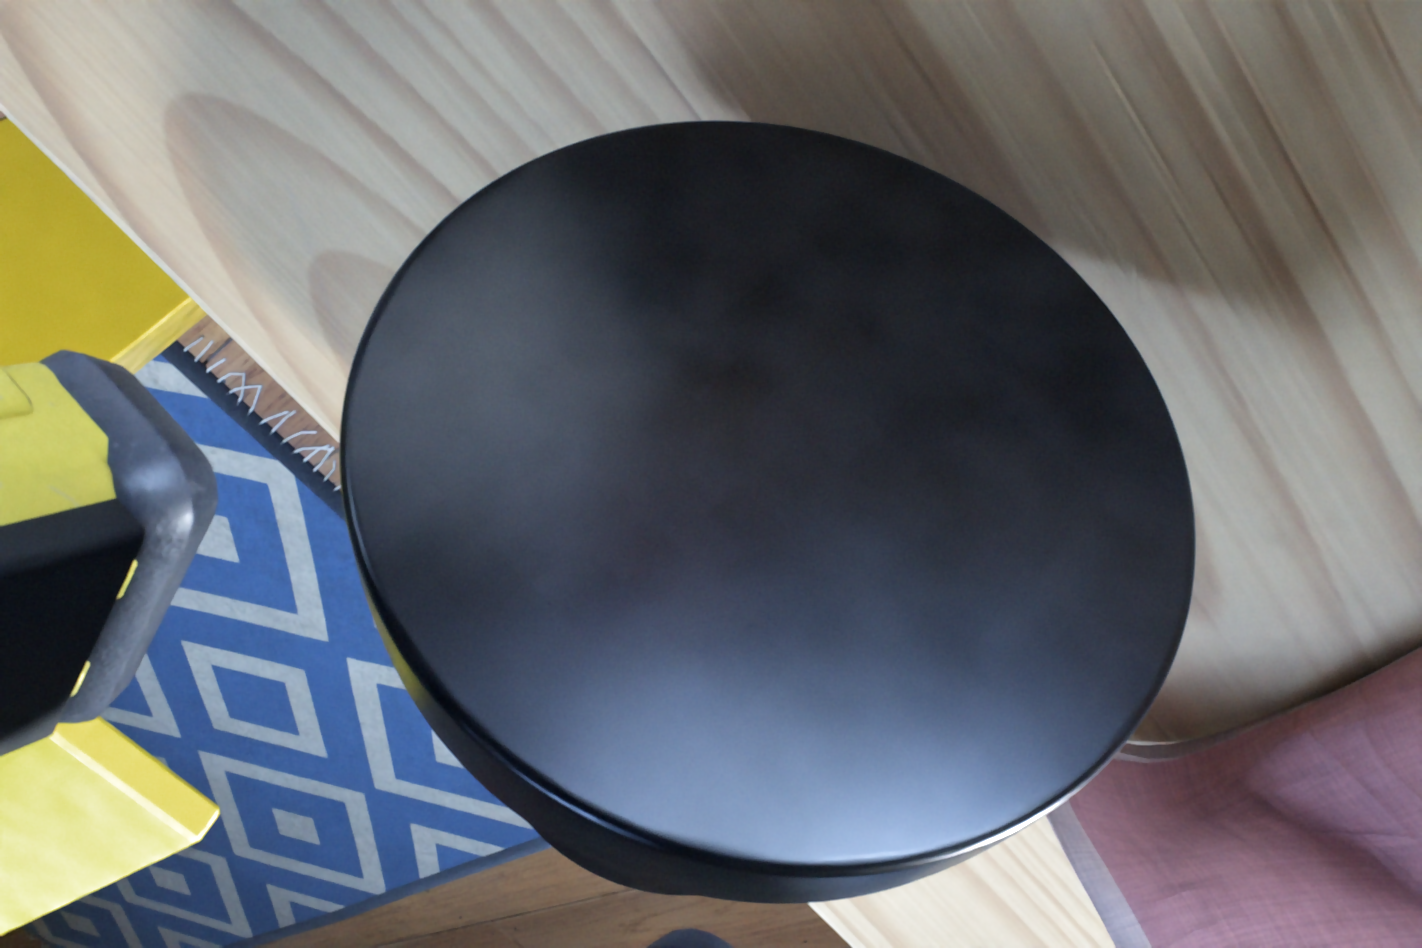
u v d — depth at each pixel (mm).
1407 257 118
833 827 80
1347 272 121
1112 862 146
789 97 126
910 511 94
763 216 107
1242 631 155
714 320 100
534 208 103
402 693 1605
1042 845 195
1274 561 146
